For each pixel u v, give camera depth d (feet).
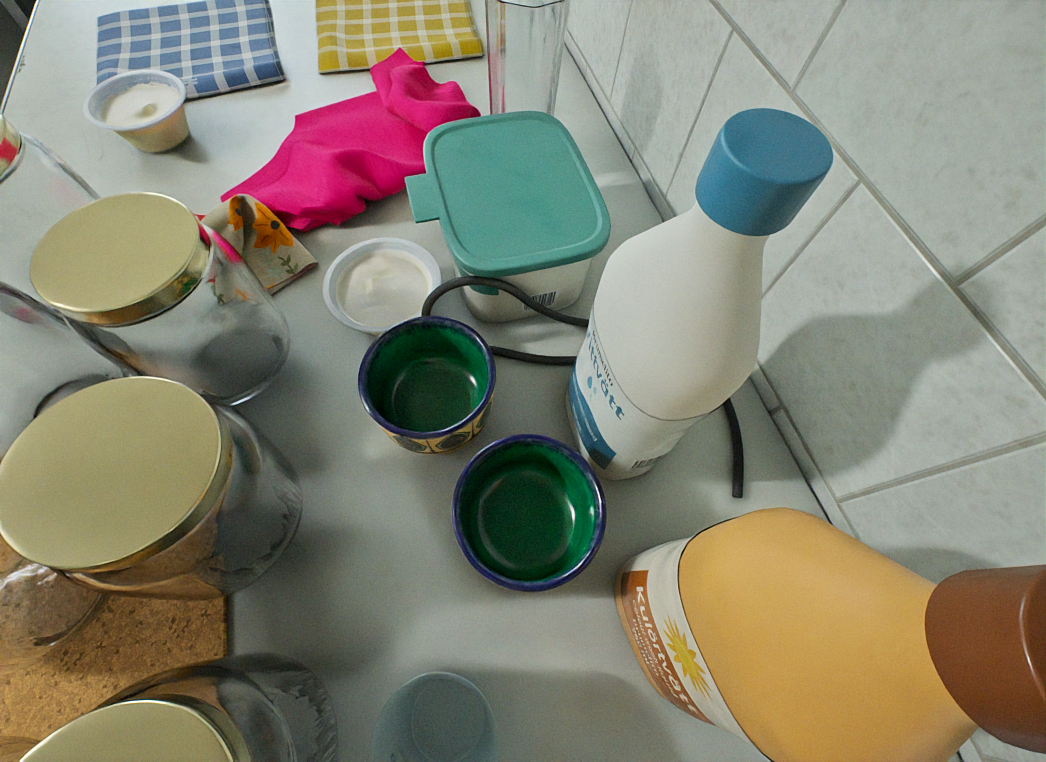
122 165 1.536
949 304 0.750
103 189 1.486
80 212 0.864
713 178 0.488
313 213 1.401
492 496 1.040
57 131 1.597
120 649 0.923
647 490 1.117
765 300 1.157
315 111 1.663
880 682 0.383
